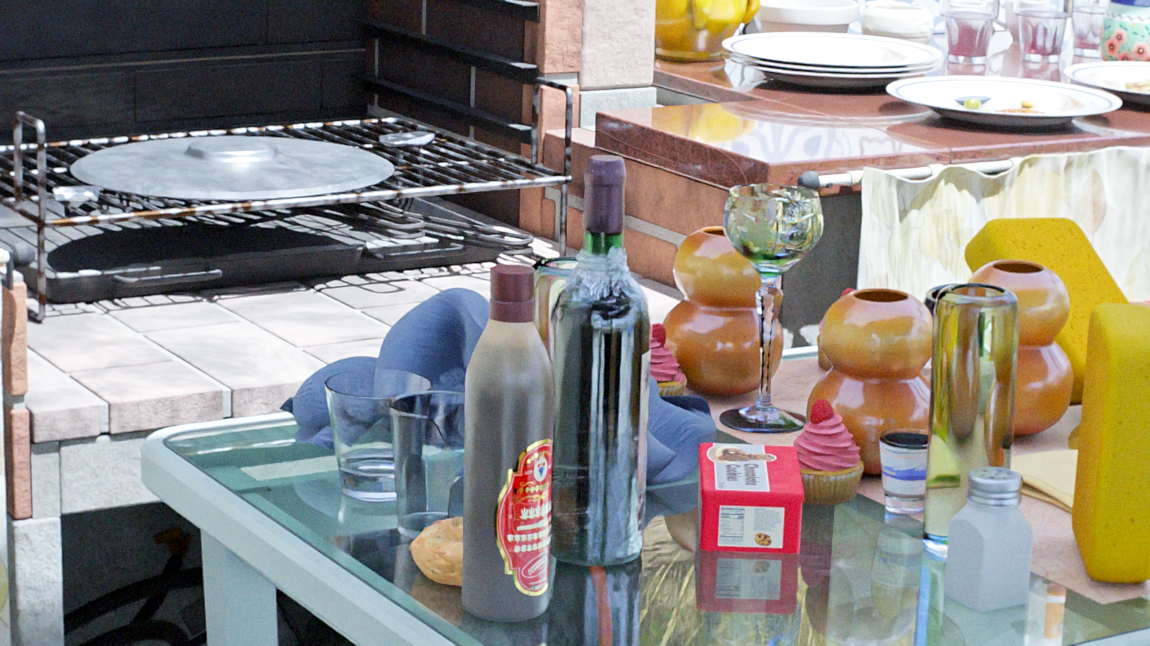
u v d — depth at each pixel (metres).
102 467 2.297
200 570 2.948
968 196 2.693
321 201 2.648
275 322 2.574
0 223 2.964
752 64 3.118
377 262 2.784
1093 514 1.932
